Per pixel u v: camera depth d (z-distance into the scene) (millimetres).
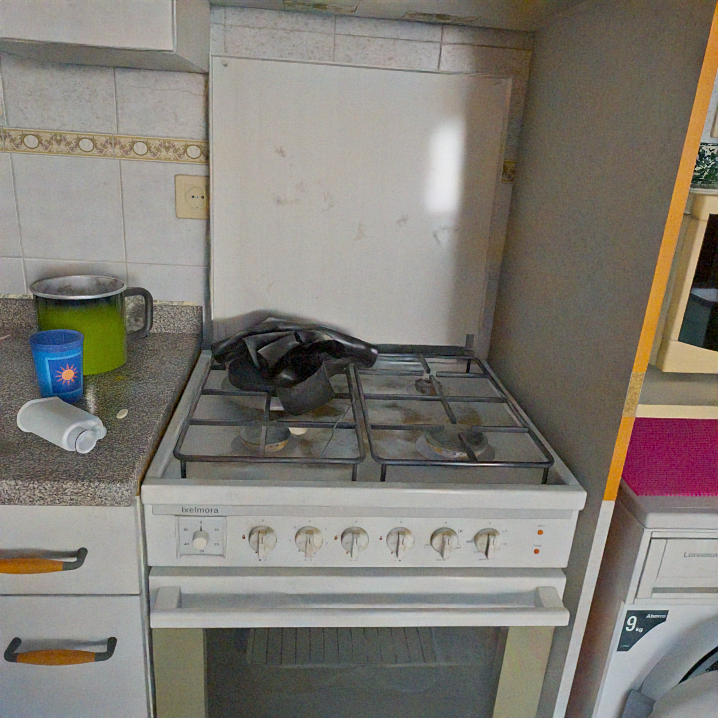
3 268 1262
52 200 1224
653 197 765
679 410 825
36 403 858
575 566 940
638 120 805
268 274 1256
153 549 856
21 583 840
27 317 1277
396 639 1279
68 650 850
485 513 872
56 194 1221
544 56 1131
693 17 698
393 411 1109
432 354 1291
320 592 888
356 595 894
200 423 940
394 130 1194
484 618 861
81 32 825
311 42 1163
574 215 984
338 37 1164
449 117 1195
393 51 1179
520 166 1236
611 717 954
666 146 741
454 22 1140
